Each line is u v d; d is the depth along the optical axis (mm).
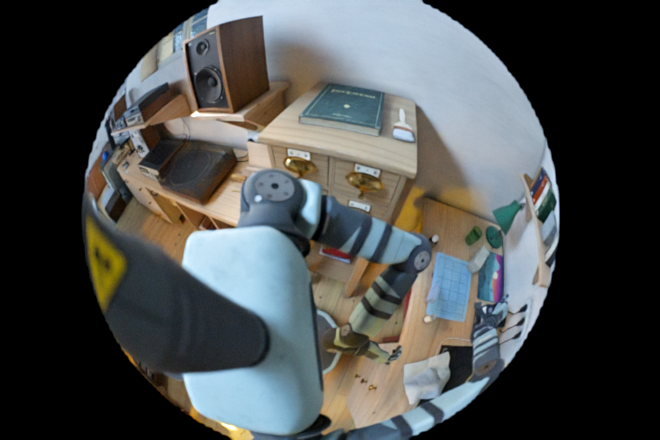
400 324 1339
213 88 580
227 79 503
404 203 1167
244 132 1148
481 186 831
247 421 107
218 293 110
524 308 399
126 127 862
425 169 926
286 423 114
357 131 510
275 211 282
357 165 495
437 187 977
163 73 813
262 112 772
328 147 472
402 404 472
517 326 420
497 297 681
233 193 1058
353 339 398
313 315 225
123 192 2112
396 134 494
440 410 104
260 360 155
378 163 450
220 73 492
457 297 720
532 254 522
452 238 892
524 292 495
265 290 200
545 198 353
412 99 679
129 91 937
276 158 575
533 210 452
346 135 502
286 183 320
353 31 517
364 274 1584
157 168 1033
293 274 225
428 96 636
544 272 293
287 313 194
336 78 725
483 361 170
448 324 659
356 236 345
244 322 122
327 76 729
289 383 149
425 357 592
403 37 467
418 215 1197
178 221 1803
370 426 141
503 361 108
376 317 393
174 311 54
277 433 101
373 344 464
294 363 165
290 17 505
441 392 462
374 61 606
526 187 521
